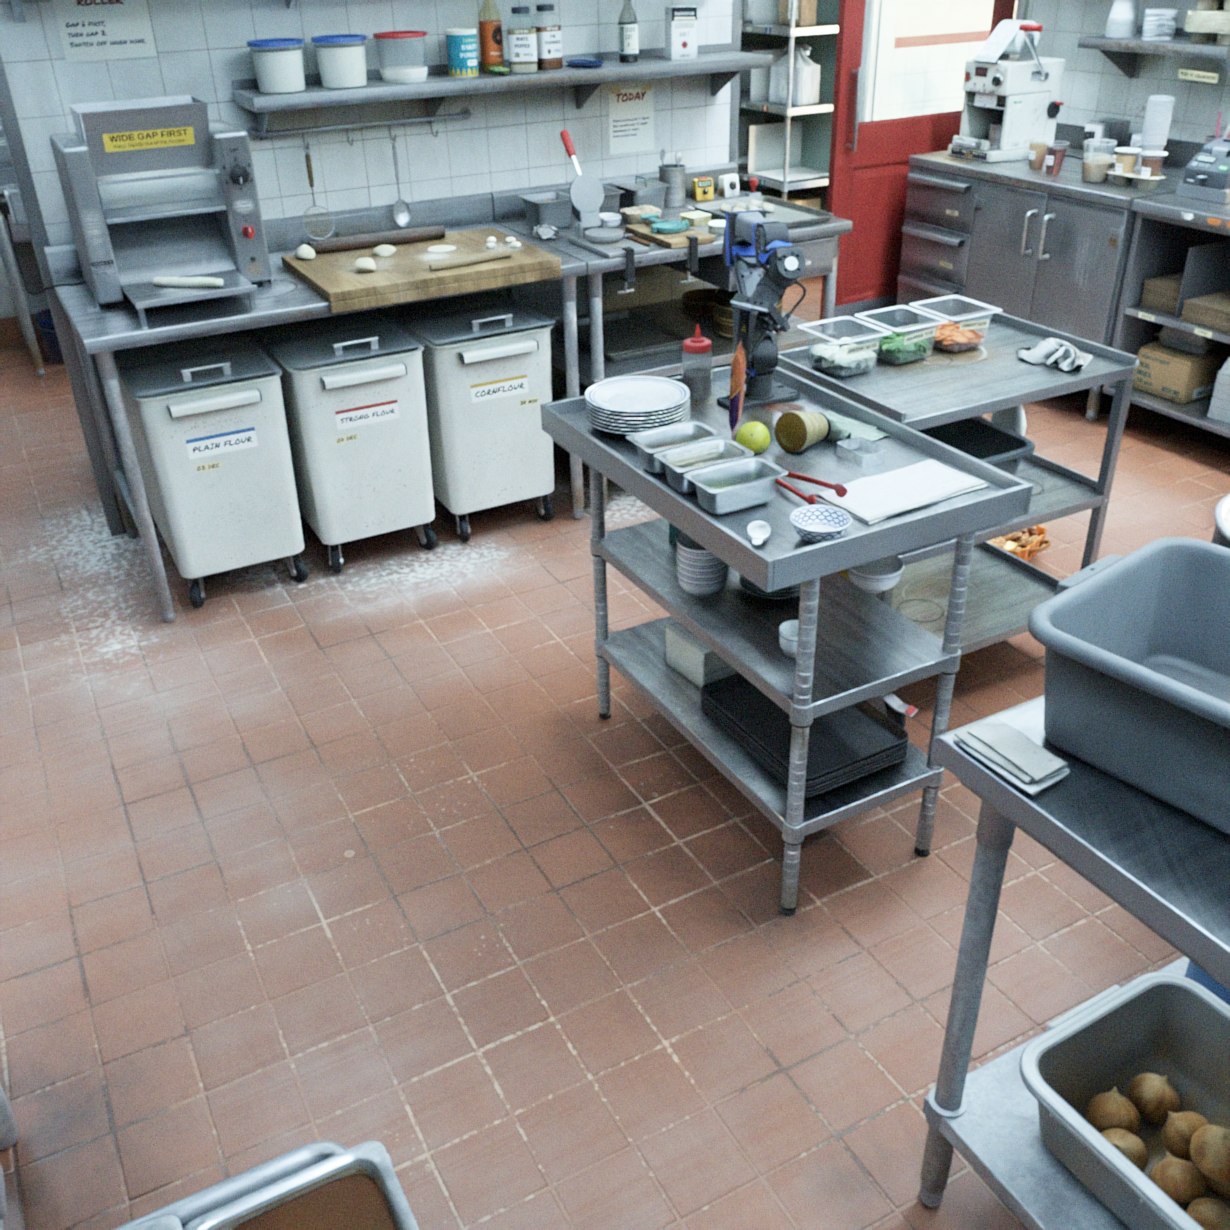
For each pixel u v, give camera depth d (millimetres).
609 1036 2225
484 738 3063
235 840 2740
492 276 3591
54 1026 2281
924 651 2380
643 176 4511
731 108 4592
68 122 3568
